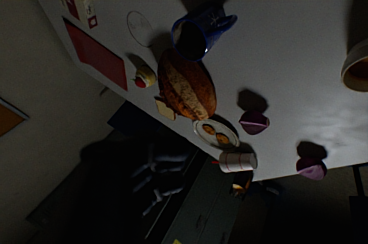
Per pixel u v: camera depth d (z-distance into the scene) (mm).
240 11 291
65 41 779
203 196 1778
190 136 814
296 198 2195
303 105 361
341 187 1550
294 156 503
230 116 527
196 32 354
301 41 276
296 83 333
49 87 917
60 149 1297
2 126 804
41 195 1422
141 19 428
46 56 809
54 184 1500
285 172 595
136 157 52
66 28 643
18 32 663
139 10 410
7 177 1012
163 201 1494
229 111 511
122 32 507
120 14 455
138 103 860
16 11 623
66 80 987
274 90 372
